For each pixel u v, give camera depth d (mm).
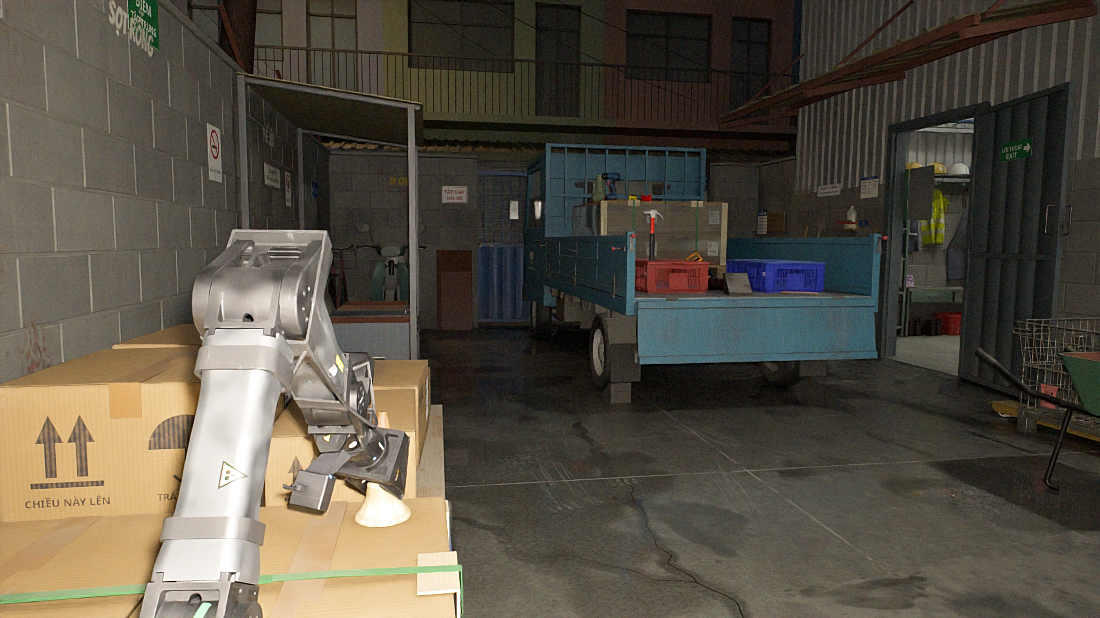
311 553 901
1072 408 2926
